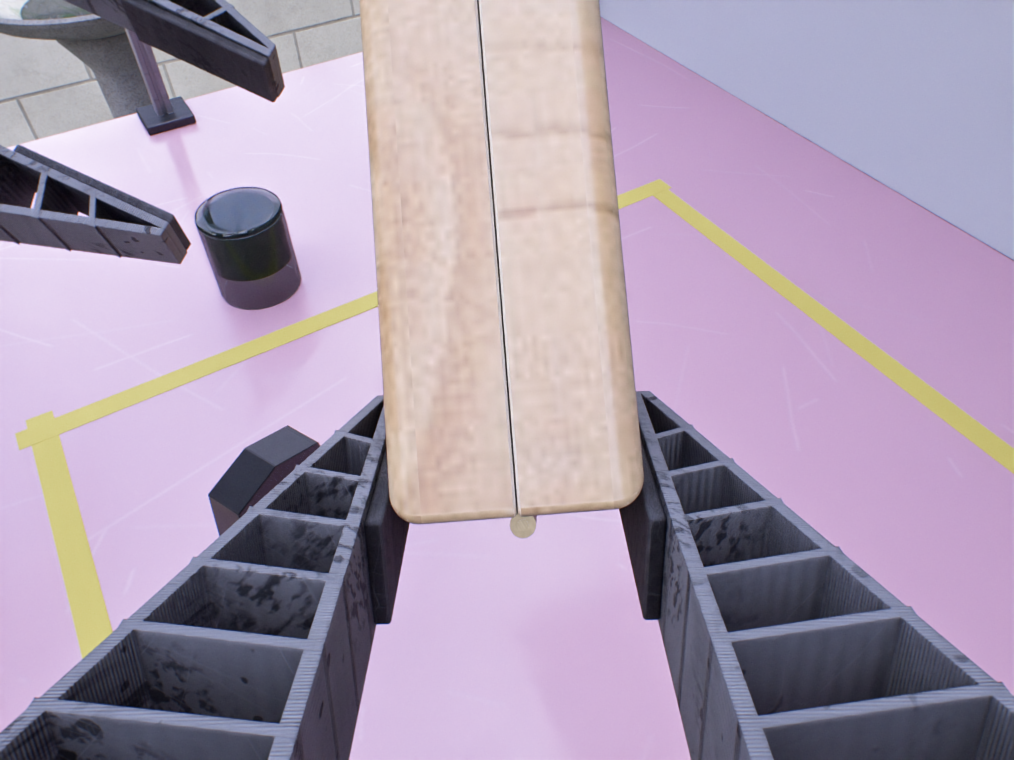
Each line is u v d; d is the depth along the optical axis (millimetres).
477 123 97
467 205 96
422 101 98
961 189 857
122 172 1001
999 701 66
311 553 92
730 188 942
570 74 97
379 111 98
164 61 2470
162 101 1065
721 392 725
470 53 98
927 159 878
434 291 95
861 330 774
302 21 2597
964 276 823
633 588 595
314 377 752
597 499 92
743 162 978
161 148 1037
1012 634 564
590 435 92
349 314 810
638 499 100
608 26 1248
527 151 96
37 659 571
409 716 536
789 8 957
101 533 641
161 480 675
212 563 84
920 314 787
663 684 546
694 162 982
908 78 860
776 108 1033
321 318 807
